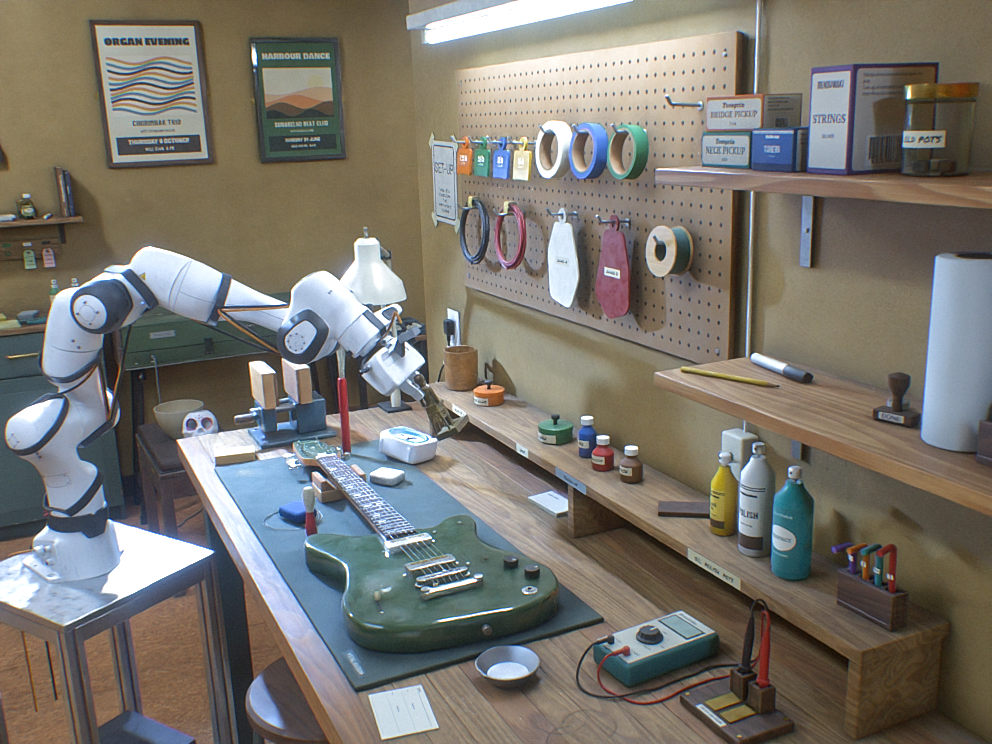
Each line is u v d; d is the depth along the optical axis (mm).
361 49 4633
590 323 1882
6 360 3983
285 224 4659
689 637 1390
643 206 1666
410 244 4951
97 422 2109
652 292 1678
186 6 4268
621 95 1678
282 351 1896
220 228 4534
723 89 1439
